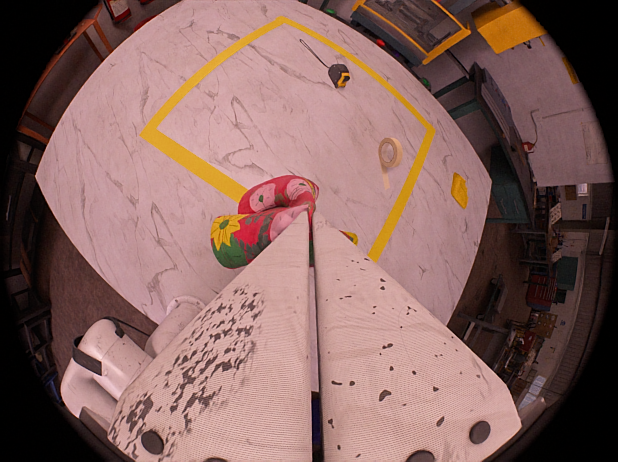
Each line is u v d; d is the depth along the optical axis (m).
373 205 0.530
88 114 0.270
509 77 0.547
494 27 0.172
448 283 0.642
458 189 0.616
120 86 0.303
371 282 0.052
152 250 0.376
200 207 0.410
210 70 0.393
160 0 0.478
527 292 3.037
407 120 0.572
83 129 0.271
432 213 0.601
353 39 0.517
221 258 0.201
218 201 0.421
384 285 0.051
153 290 0.374
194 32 0.358
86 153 0.289
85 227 0.303
